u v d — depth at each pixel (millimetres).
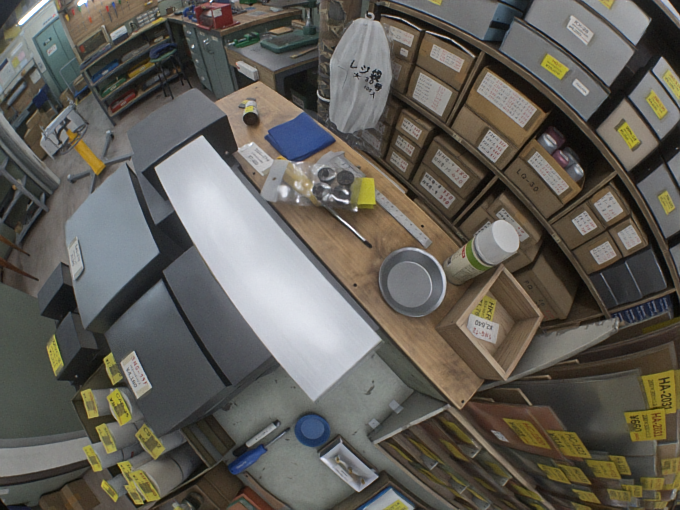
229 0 1049
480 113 607
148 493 183
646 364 97
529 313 286
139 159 244
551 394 208
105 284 271
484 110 588
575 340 203
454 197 937
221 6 761
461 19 415
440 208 1049
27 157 836
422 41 553
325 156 395
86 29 672
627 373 110
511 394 261
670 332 78
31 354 585
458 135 722
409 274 337
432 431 365
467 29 430
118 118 1757
